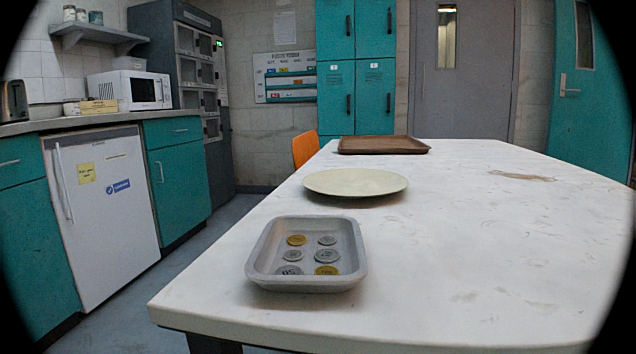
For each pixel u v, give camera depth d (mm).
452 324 198
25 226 879
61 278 1018
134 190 1454
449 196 482
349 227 339
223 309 223
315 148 1195
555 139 2054
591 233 313
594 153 2003
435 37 2332
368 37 2029
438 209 425
